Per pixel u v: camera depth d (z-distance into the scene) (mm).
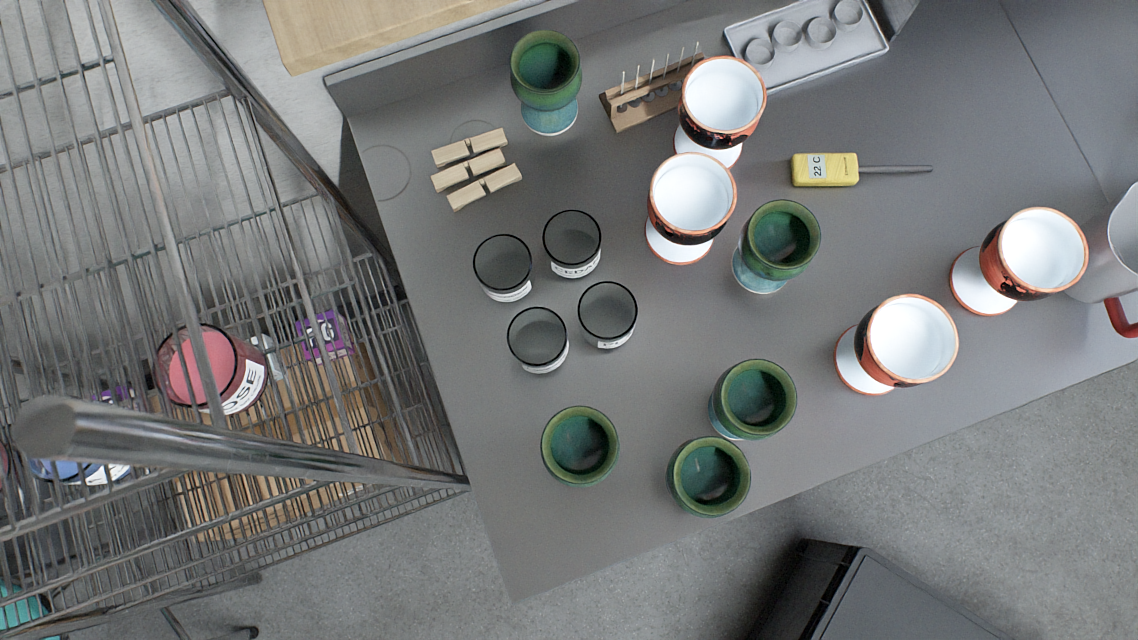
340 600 1841
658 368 1040
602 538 996
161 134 1032
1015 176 1092
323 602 1841
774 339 1047
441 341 1051
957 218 1080
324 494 1448
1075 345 1042
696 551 1857
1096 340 1043
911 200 1086
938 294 1058
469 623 1828
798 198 1088
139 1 814
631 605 1833
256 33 920
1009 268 918
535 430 1025
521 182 1096
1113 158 1096
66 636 1296
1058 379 1033
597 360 1043
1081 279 1008
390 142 1111
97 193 1104
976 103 1115
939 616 1423
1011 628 1815
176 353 715
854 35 1135
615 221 1083
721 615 1827
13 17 776
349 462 672
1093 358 1038
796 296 1059
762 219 996
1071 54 1130
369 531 1873
